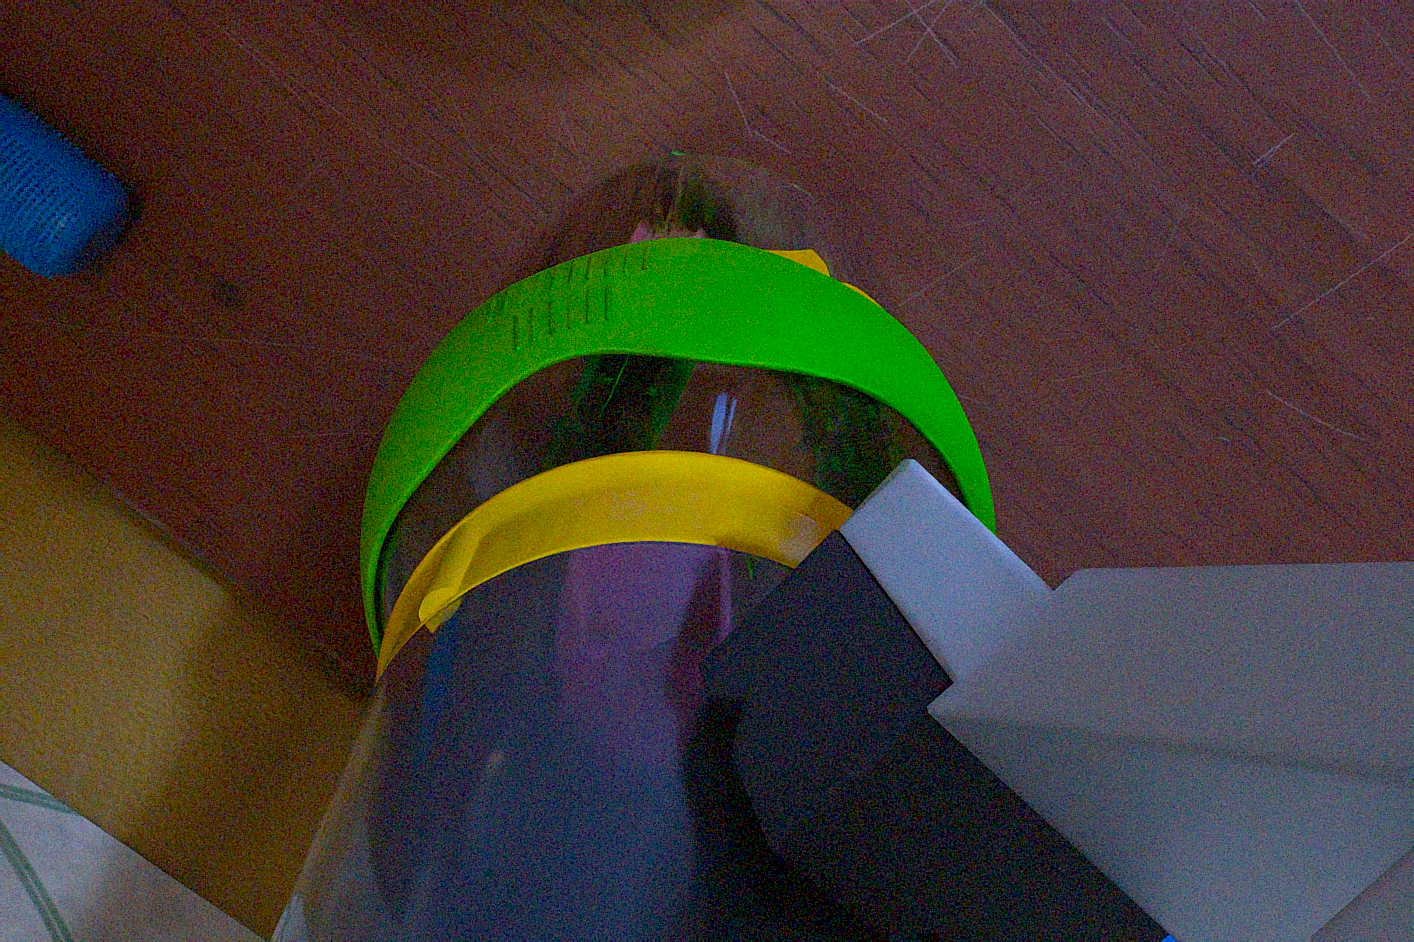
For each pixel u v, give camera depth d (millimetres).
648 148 239
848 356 99
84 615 277
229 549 291
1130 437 252
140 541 304
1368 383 241
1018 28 222
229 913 251
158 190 255
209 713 282
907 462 57
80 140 253
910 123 231
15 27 244
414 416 103
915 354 107
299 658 313
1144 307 240
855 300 107
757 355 95
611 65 233
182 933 240
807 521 83
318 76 241
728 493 82
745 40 228
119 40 243
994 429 255
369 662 300
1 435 297
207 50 242
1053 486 258
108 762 256
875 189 237
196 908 246
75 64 246
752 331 96
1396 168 224
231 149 249
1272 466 250
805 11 225
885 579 51
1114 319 242
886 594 52
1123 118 226
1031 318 244
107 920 232
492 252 252
